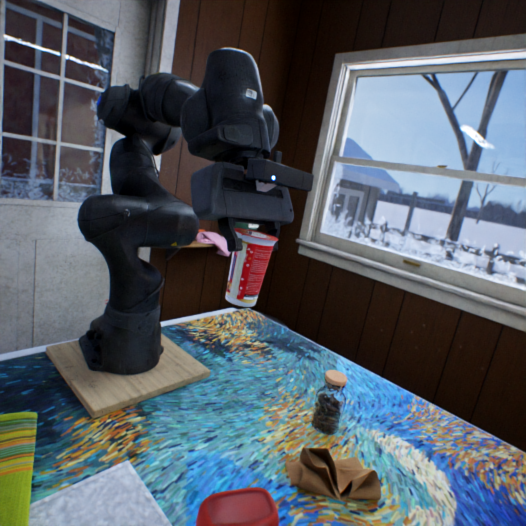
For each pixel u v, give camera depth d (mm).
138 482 548
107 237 707
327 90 1894
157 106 759
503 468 732
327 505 573
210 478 584
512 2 1328
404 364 1678
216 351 999
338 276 1901
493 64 1434
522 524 602
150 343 818
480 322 1454
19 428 588
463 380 1507
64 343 864
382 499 603
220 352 998
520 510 631
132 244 734
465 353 1497
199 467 601
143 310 781
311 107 1968
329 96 1871
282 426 741
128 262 736
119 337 778
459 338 1511
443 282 1568
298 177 518
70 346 856
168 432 667
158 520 495
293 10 1946
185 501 535
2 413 637
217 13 1626
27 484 497
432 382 1594
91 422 655
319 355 1087
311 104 1967
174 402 754
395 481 647
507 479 702
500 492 665
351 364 1065
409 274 1616
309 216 1994
